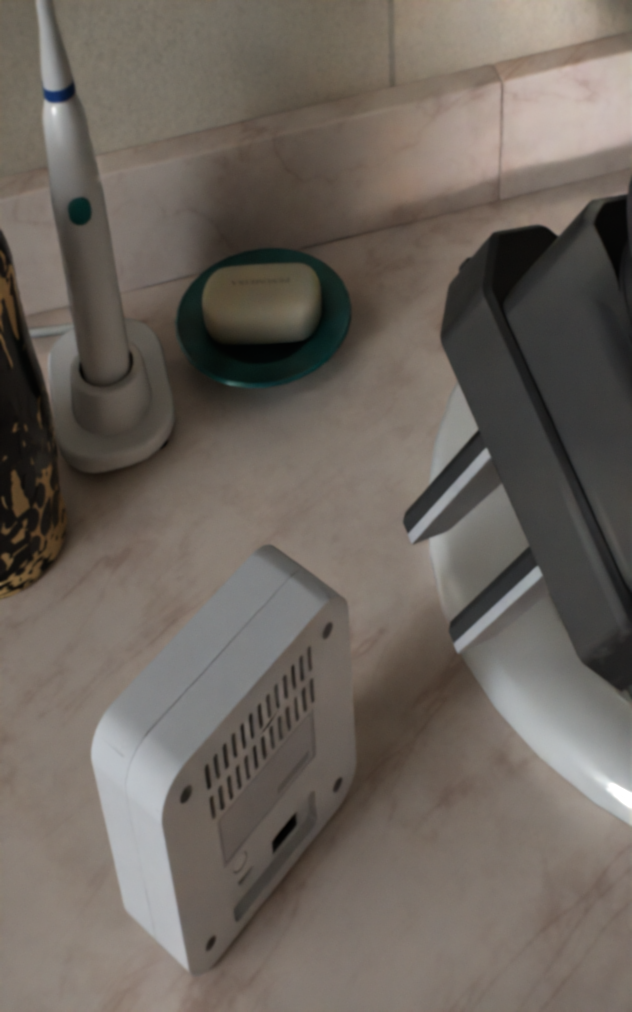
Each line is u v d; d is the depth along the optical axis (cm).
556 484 41.0
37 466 70.3
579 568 40.8
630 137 90.4
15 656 70.7
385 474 76.7
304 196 86.8
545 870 61.7
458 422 75.5
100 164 83.2
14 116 81.3
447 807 63.9
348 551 73.5
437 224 89.7
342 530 74.4
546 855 62.1
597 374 39.6
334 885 61.9
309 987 59.1
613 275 38.6
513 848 62.4
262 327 80.5
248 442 78.9
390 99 85.4
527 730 64.7
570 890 61.0
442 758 65.5
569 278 39.8
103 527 75.7
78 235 71.7
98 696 68.9
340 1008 58.4
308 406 80.3
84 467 77.6
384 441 78.2
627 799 61.6
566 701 64.2
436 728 66.5
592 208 39.5
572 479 40.6
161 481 77.5
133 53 81.0
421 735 66.3
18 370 67.6
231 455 78.3
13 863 63.6
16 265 84.4
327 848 63.0
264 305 80.5
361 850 62.8
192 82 82.9
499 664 65.9
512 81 86.0
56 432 78.8
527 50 87.4
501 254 42.8
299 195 86.6
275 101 85.0
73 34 79.5
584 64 86.6
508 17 85.8
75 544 75.0
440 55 86.0
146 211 84.6
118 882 62.6
